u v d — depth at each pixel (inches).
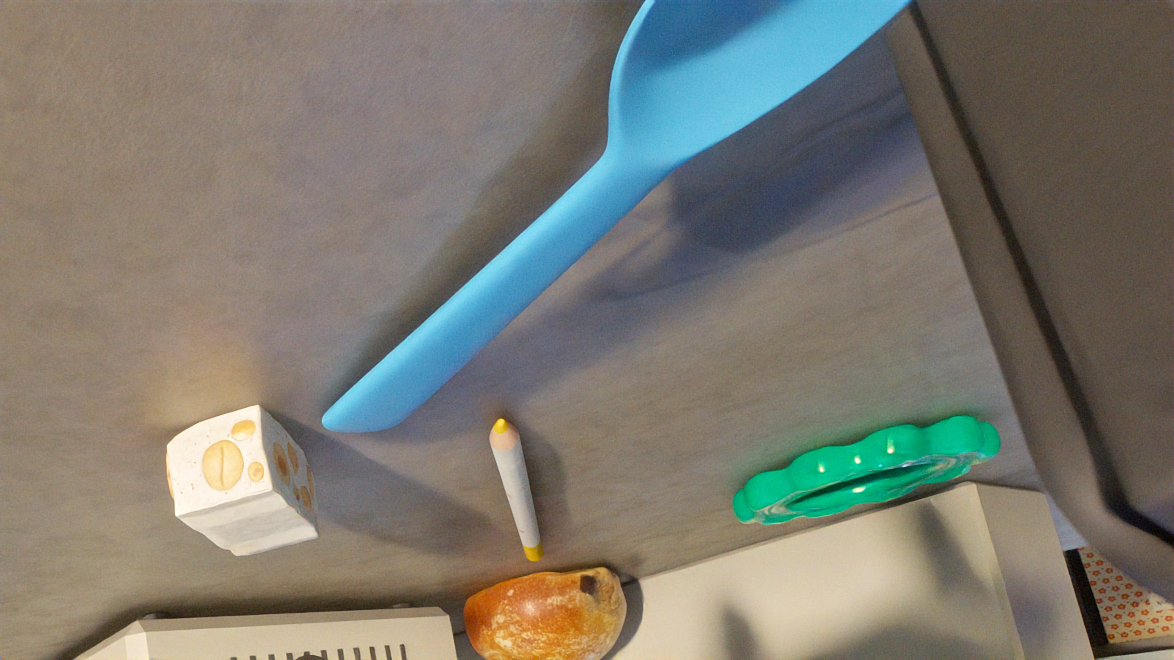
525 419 8.99
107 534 10.78
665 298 6.73
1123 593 64.94
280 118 4.19
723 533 17.57
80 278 5.26
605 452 10.61
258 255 5.31
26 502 9.13
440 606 21.66
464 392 8.00
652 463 11.45
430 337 6.14
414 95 4.17
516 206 5.21
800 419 10.50
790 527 18.10
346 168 4.63
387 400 7.26
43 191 4.44
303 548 13.17
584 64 4.14
